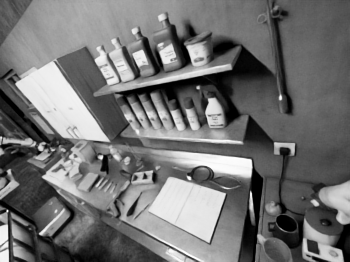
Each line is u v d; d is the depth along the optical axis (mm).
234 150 1018
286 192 913
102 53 889
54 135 2687
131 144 1613
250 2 558
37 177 3979
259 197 1190
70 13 953
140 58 756
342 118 643
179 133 919
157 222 979
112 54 820
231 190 959
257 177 1071
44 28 1144
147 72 785
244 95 770
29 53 1447
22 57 1552
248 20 591
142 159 1508
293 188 915
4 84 2300
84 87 1056
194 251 793
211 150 1118
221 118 780
